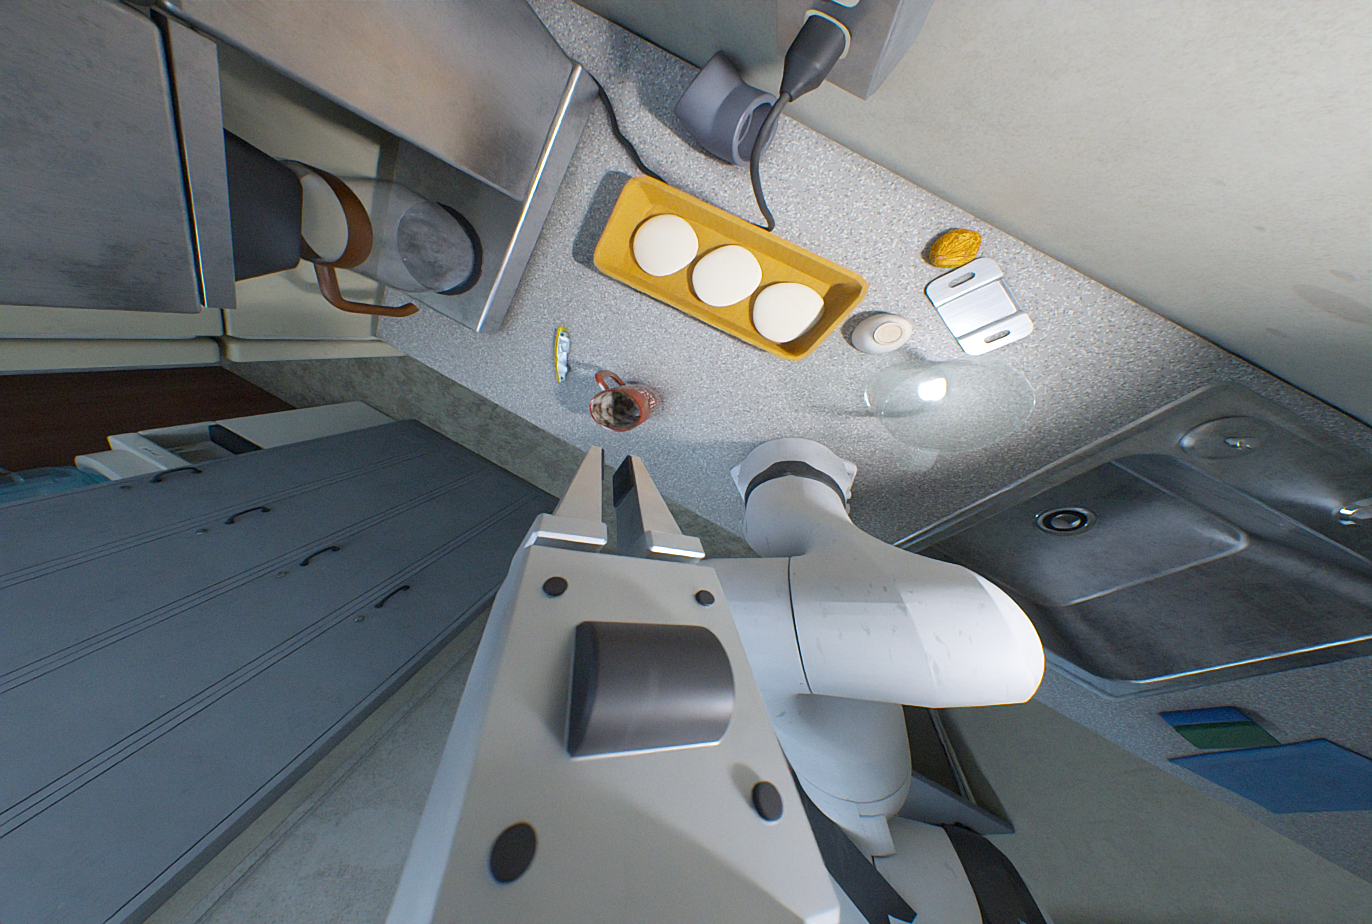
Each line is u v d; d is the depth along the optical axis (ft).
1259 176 0.662
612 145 1.361
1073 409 1.364
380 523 4.461
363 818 3.395
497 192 1.407
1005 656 0.577
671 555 0.401
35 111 0.564
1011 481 1.549
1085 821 3.422
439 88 0.930
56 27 0.530
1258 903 2.579
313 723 2.800
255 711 2.716
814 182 1.252
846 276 1.238
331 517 4.242
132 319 1.415
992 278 1.234
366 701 3.043
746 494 1.439
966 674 0.584
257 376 7.156
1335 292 0.803
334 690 3.010
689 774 0.210
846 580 0.725
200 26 0.618
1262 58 0.517
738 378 1.658
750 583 0.789
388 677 3.243
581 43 1.244
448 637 4.074
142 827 2.137
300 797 3.237
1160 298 1.127
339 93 0.800
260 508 3.867
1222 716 1.759
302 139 1.404
